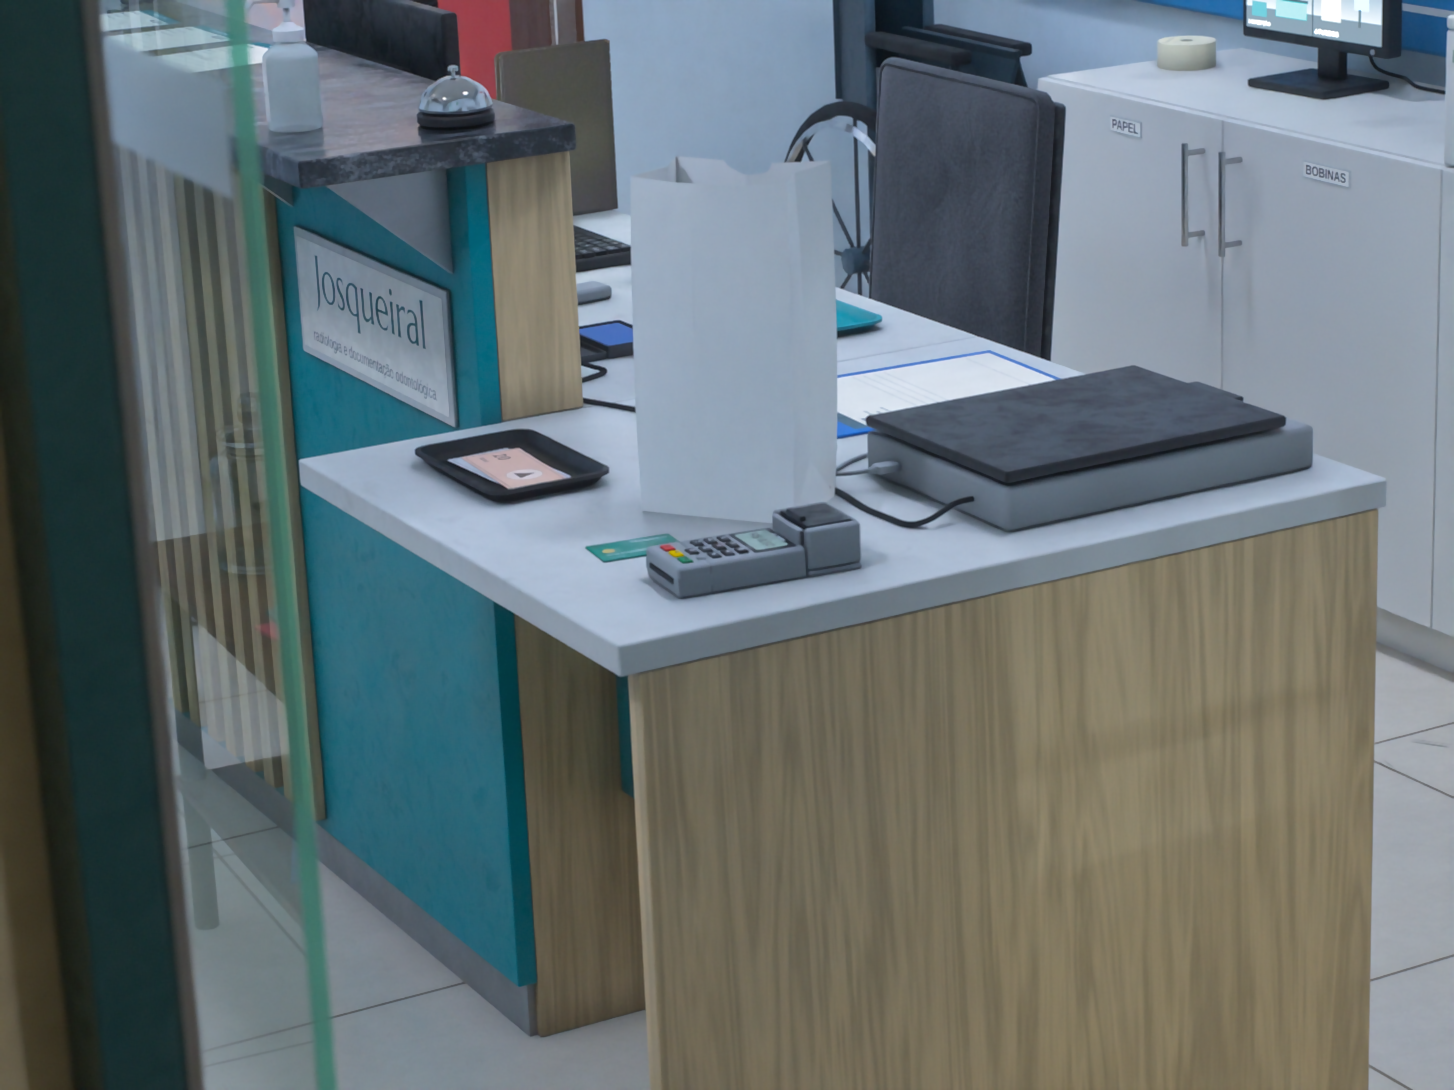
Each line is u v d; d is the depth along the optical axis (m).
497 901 3.885
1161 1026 3.379
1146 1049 3.376
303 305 4.067
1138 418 3.368
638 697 2.987
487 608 3.755
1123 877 3.307
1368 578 3.368
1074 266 5.540
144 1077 1.456
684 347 3.261
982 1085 3.283
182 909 1.501
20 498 1.395
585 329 4.021
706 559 3.087
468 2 7.108
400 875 4.148
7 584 1.424
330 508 4.130
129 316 1.421
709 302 3.235
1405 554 4.920
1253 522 3.277
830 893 3.137
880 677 3.104
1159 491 3.300
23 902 1.463
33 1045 1.482
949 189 4.814
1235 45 5.761
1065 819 3.253
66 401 1.364
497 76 4.626
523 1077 3.814
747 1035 3.130
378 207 3.606
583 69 4.672
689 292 3.240
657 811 3.020
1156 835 3.314
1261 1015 3.442
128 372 1.427
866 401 3.692
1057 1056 3.321
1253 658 3.319
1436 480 4.828
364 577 4.071
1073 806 3.254
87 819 1.413
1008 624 3.162
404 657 4.003
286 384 4.169
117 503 1.385
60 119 1.334
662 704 2.995
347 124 3.670
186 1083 1.503
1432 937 4.074
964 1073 3.269
